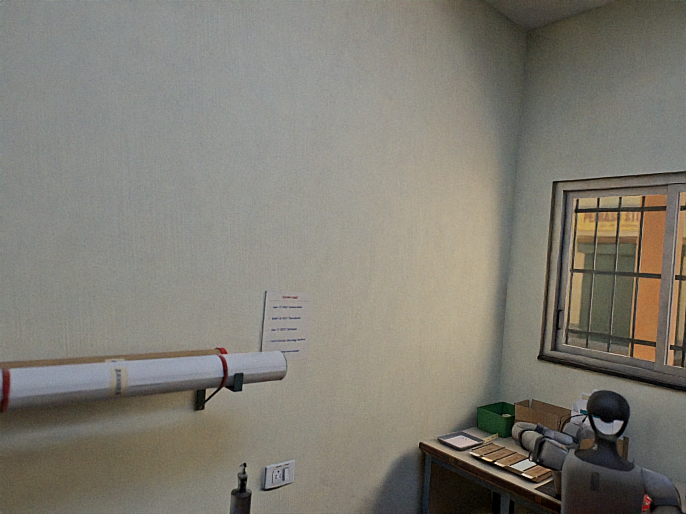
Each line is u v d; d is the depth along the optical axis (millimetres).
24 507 1284
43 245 1284
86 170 1341
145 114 1436
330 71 1870
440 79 2291
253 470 1732
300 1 1767
